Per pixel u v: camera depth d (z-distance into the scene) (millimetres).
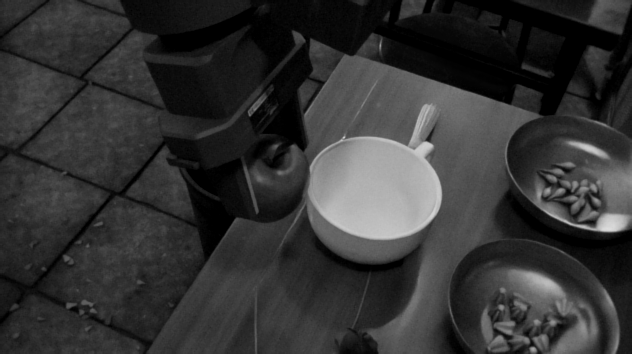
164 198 1626
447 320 585
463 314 573
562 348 564
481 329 571
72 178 1643
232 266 605
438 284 609
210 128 385
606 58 2126
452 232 649
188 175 1147
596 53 2139
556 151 713
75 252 1504
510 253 599
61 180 1637
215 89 377
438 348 567
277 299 586
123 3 366
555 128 711
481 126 750
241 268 604
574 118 705
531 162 701
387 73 798
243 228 633
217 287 589
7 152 1689
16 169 1648
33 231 1533
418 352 563
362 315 582
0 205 1573
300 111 472
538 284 599
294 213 650
